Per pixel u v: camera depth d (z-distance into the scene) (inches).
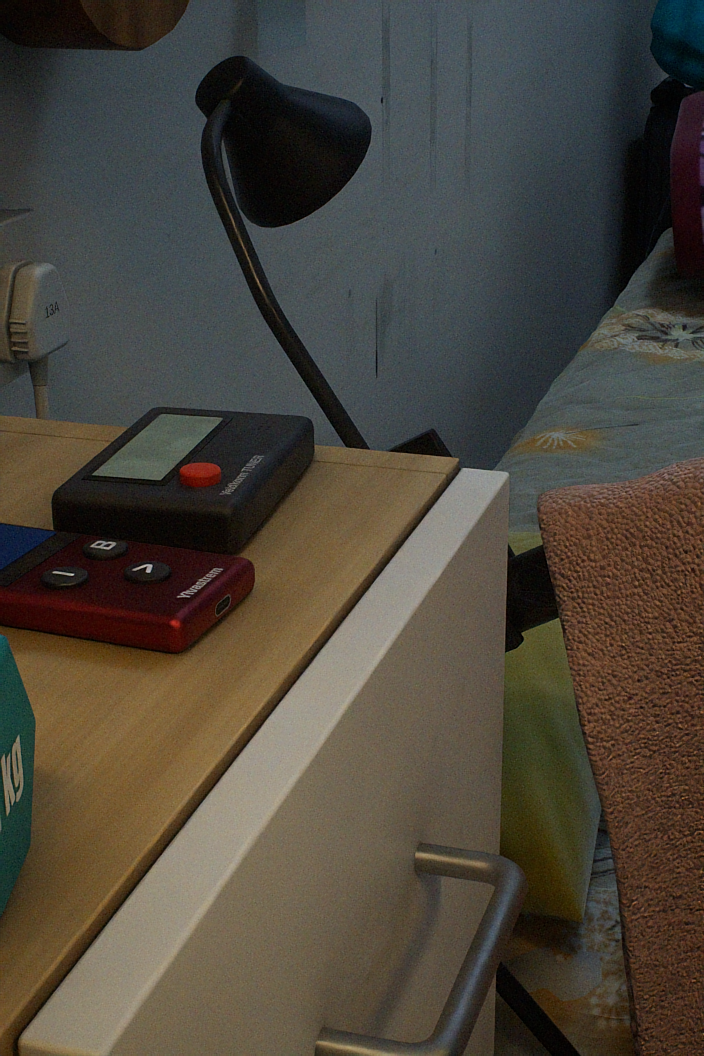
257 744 16.76
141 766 16.14
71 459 24.36
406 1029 21.72
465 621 22.43
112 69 40.73
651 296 82.00
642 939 28.44
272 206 29.50
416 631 19.97
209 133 27.38
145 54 42.38
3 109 36.05
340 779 17.59
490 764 25.09
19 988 12.99
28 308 33.72
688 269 79.04
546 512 26.61
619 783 26.99
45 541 20.19
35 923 13.78
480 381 81.71
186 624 18.29
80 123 39.47
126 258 42.61
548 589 27.19
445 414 75.80
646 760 26.98
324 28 54.87
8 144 36.41
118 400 43.07
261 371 52.75
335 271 58.67
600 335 76.40
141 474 21.53
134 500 20.91
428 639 20.58
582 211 102.92
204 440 22.82
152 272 44.20
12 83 36.29
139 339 43.88
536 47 85.55
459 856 21.03
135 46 35.24
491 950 19.24
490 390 84.02
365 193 60.98
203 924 14.15
